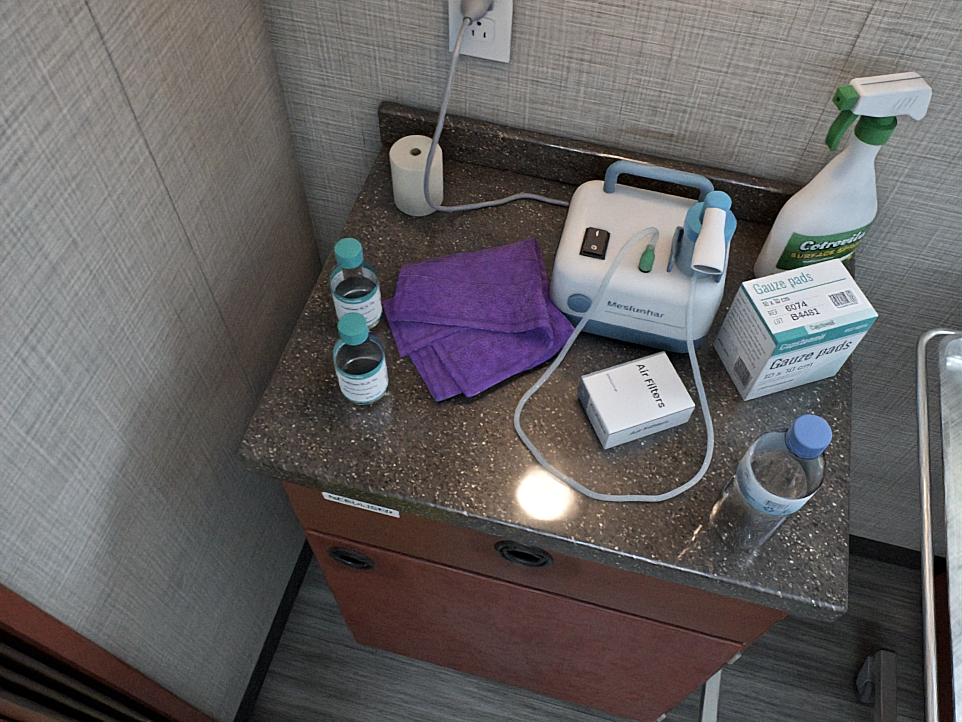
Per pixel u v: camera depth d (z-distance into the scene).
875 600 1.643
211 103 0.866
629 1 0.809
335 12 0.907
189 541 1.064
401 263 0.933
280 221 1.115
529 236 0.961
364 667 1.541
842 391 0.861
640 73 0.874
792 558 0.762
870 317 0.777
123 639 0.949
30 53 0.599
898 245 0.981
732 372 0.858
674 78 0.869
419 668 1.543
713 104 0.883
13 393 0.666
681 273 0.805
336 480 0.789
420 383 0.849
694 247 0.717
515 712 1.508
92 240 0.721
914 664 1.579
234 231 0.987
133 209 0.771
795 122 0.876
